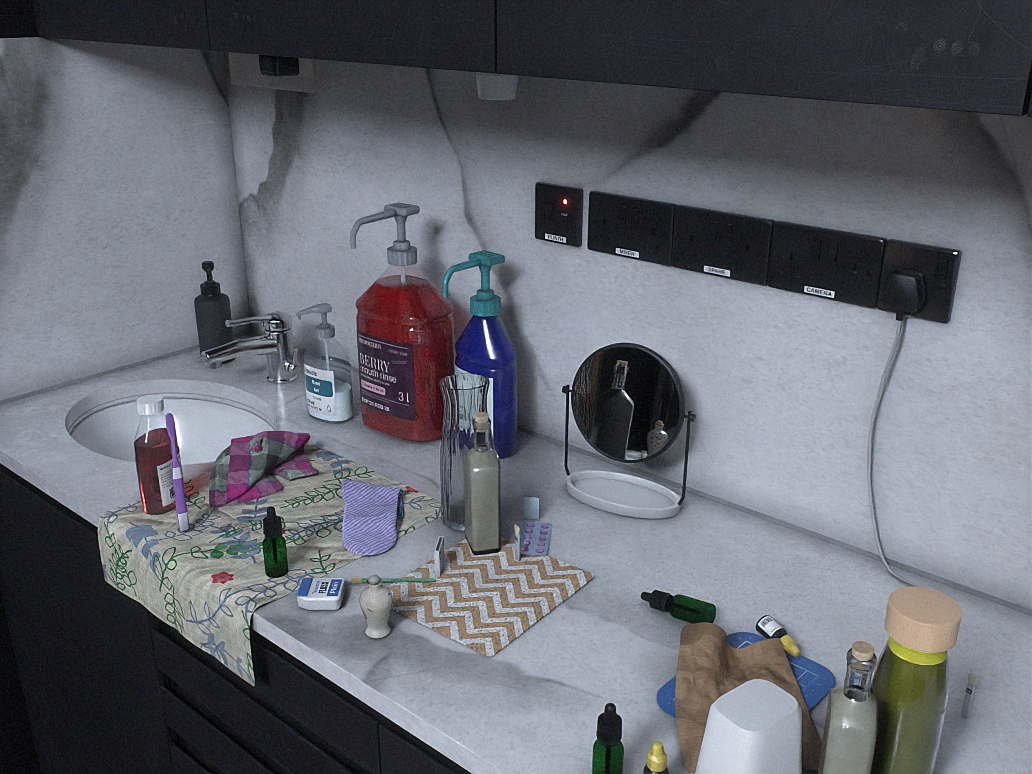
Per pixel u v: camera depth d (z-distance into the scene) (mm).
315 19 1214
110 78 1778
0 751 1954
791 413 1339
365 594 1128
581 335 1541
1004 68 739
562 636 1153
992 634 1163
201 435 1904
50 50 1689
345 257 1863
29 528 1670
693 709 1025
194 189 1958
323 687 1177
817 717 1029
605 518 1409
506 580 1255
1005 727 1017
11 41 1639
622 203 1411
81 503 1442
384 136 1703
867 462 1272
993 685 1078
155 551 1319
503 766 961
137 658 1522
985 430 1176
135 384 1878
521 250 1573
